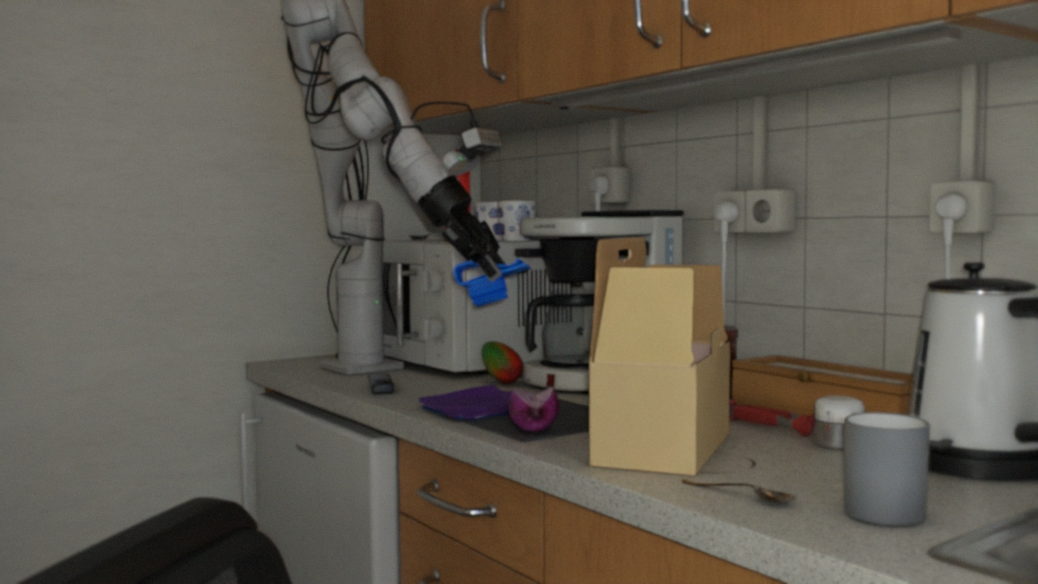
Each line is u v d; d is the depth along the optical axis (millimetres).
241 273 2009
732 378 1535
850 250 1489
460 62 1799
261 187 2025
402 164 1444
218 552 912
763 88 1528
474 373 1831
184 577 857
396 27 1999
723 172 1697
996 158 1293
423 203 1440
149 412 1913
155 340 1912
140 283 1890
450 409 1410
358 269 1863
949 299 1092
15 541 1782
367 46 2113
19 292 1763
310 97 1721
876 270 1453
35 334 1783
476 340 1794
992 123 1296
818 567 826
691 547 1008
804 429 1271
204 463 1984
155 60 1884
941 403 1091
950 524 901
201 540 913
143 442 1909
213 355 1983
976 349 1068
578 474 1097
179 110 1916
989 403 1061
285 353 2077
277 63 2031
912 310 1407
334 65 1538
